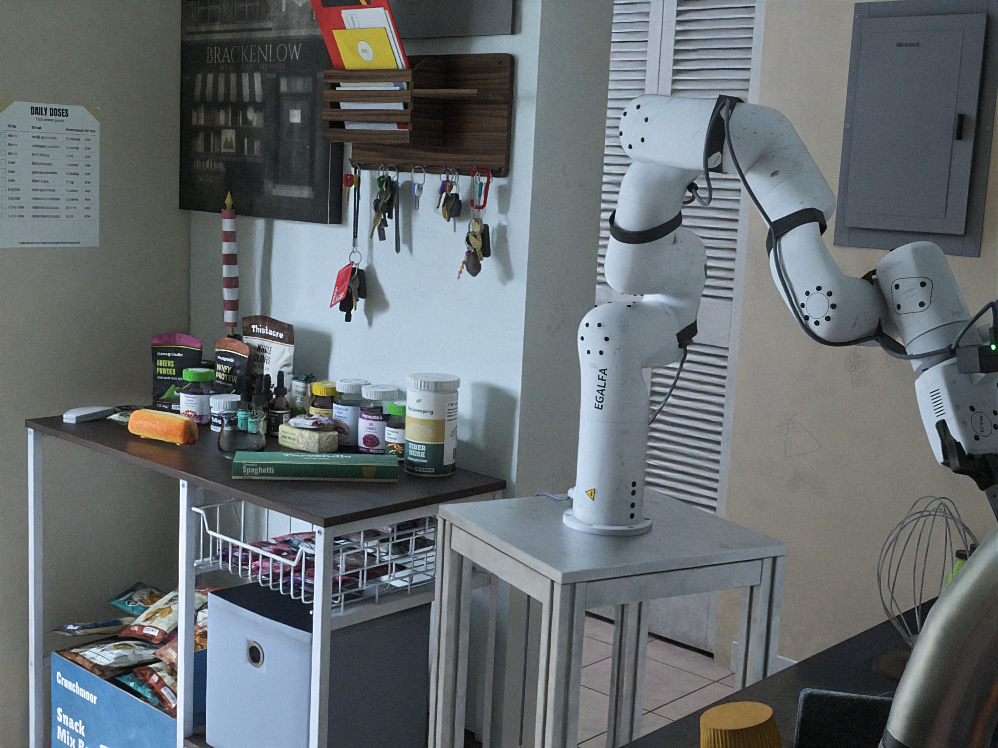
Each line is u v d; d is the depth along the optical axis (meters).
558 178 2.227
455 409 2.237
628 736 2.114
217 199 2.711
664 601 3.868
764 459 3.563
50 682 2.744
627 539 1.781
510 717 2.337
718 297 3.680
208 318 2.826
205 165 2.730
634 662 2.095
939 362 1.402
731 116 1.522
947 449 1.351
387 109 2.263
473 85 2.232
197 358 2.627
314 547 2.086
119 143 2.687
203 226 2.811
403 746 2.216
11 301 2.563
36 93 2.541
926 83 3.152
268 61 2.563
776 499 3.548
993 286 3.103
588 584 1.646
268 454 2.201
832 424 3.417
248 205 2.643
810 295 1.434
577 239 2.287
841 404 3.395
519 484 2.265
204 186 2.738
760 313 3.536
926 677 0.349
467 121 2.248
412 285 2.390
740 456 3.614
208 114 2.709
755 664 1.806
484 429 2.297
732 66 3.571
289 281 2.629
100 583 2.800
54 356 2.647
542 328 2.252
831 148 3.356
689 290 1.822
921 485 3.264
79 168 2.628
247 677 2.135
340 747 2.101
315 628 1.982
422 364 2.389
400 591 2.132
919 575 3.287
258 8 2.570
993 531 0.351
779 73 3.440
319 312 2.574
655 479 3.863
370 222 2.453
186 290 2.856
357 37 2.267
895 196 3.227
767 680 1.191
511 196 2.211
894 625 1.234
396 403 2.309
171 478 2.896
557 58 2.182
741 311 3.575
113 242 2.708
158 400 2.638
